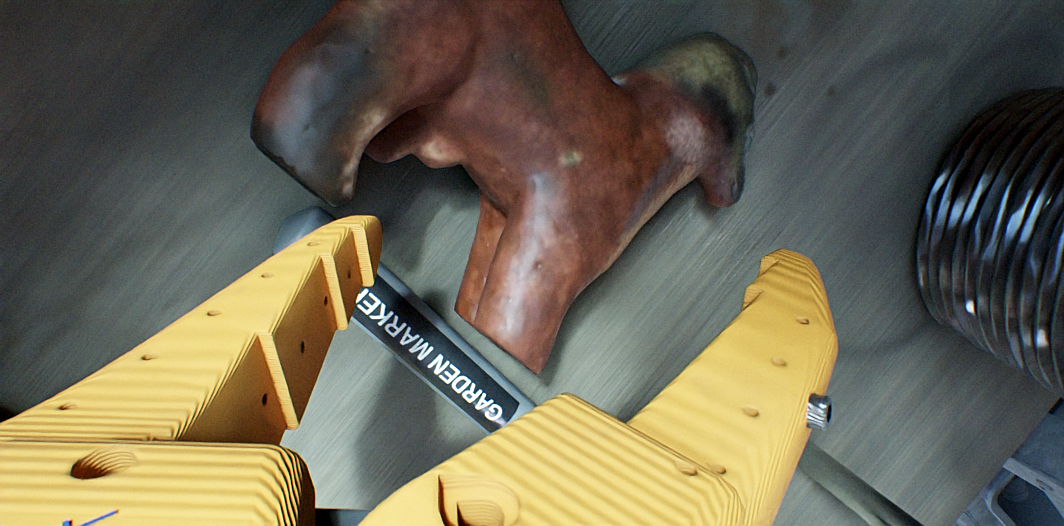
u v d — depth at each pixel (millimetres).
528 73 133
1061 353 195
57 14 132
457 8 123
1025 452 408
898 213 235
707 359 79
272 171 155
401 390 185
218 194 153
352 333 175
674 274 207
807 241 223
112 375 76
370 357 179
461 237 178
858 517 283
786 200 214
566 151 141
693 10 181
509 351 141
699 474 51
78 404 72
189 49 142
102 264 148
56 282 146
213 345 82
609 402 213
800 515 268
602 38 174
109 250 148
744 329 84
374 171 164
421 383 187
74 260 146
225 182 152
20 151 136
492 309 141
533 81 134
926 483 294
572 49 139
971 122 234
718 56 164
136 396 73
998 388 291
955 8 215
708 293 214
